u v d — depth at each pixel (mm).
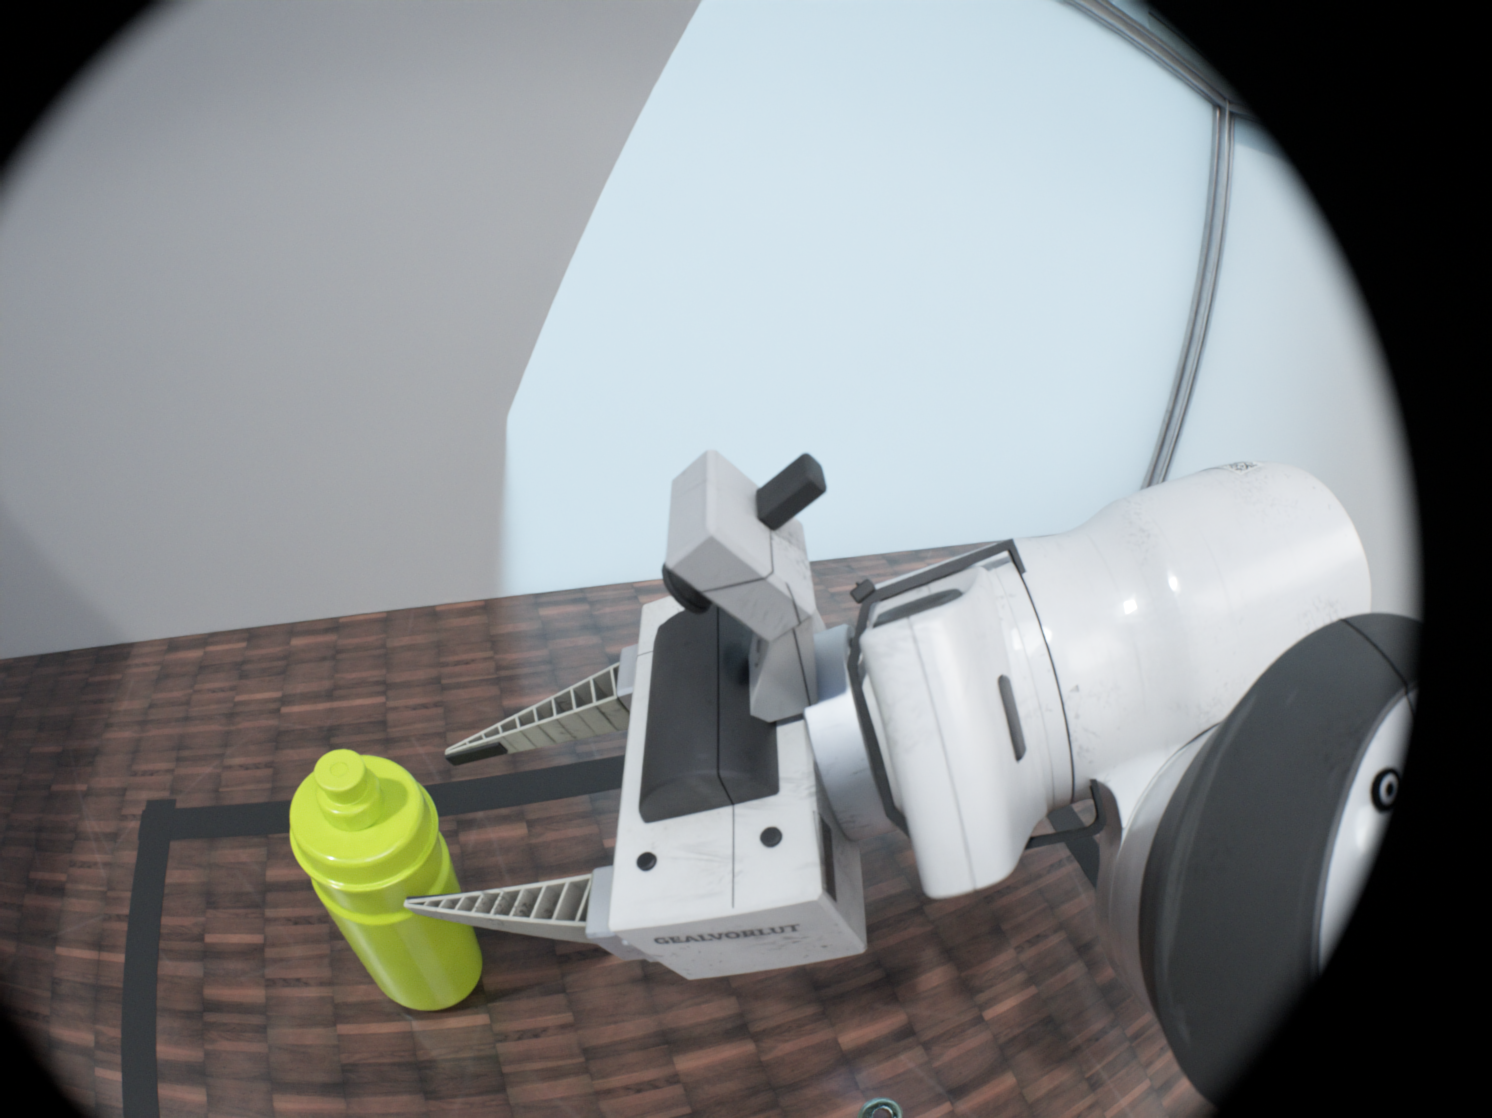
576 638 677
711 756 189
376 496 618
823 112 505
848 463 740
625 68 449
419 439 600
